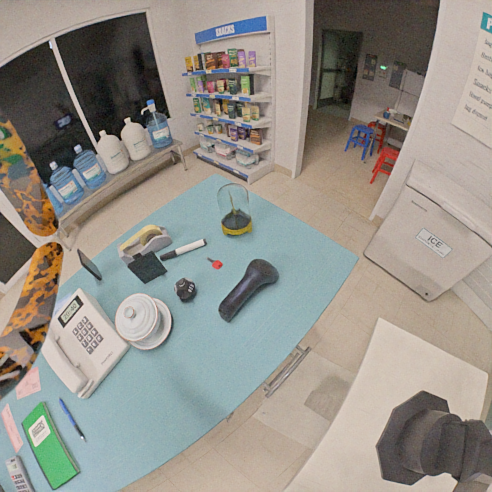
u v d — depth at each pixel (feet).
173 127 7.553
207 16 4.056
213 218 1.925
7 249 4.317
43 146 4.138
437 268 3.107
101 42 3.379
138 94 5.678
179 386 1.043
